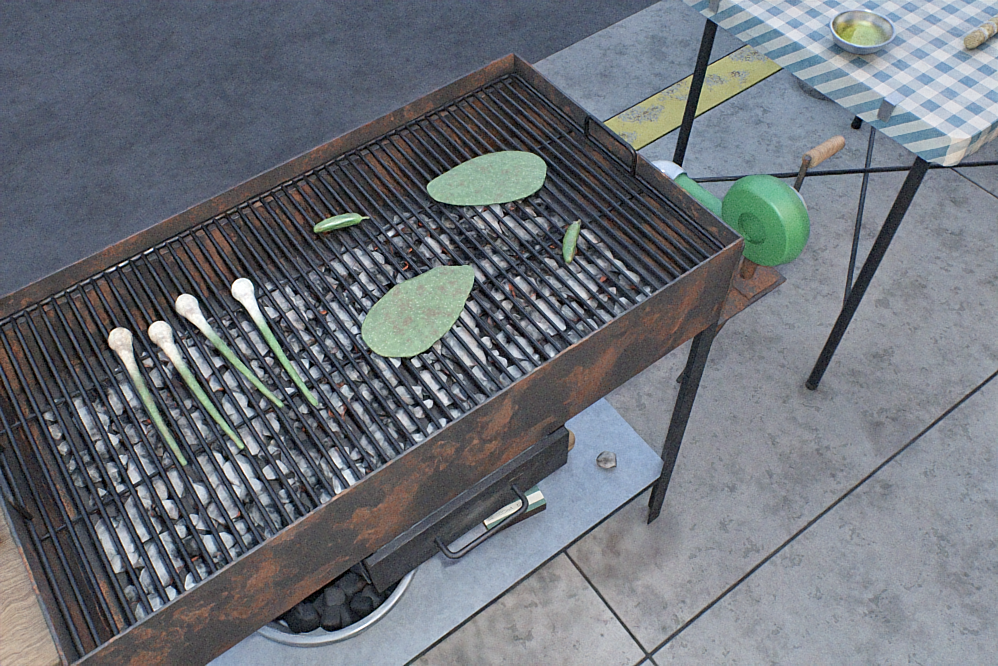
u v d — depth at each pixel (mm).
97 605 958
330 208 1123
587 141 1181
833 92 1361
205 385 964
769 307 2029
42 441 1086
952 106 1271
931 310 2006
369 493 882
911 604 1606
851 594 1621
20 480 962
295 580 913
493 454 1009
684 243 1137
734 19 1460
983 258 2092
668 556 1678
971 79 1305
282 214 1197
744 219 1151
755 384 1904
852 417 1845
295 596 940
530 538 1481
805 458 1792
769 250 1132
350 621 1361
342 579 1406
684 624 1602
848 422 1839
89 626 808
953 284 2049
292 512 991
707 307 1109
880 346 1951
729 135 2389
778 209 1083
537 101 1239
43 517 877
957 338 1957
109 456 1060
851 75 1322
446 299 1016
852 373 1911
